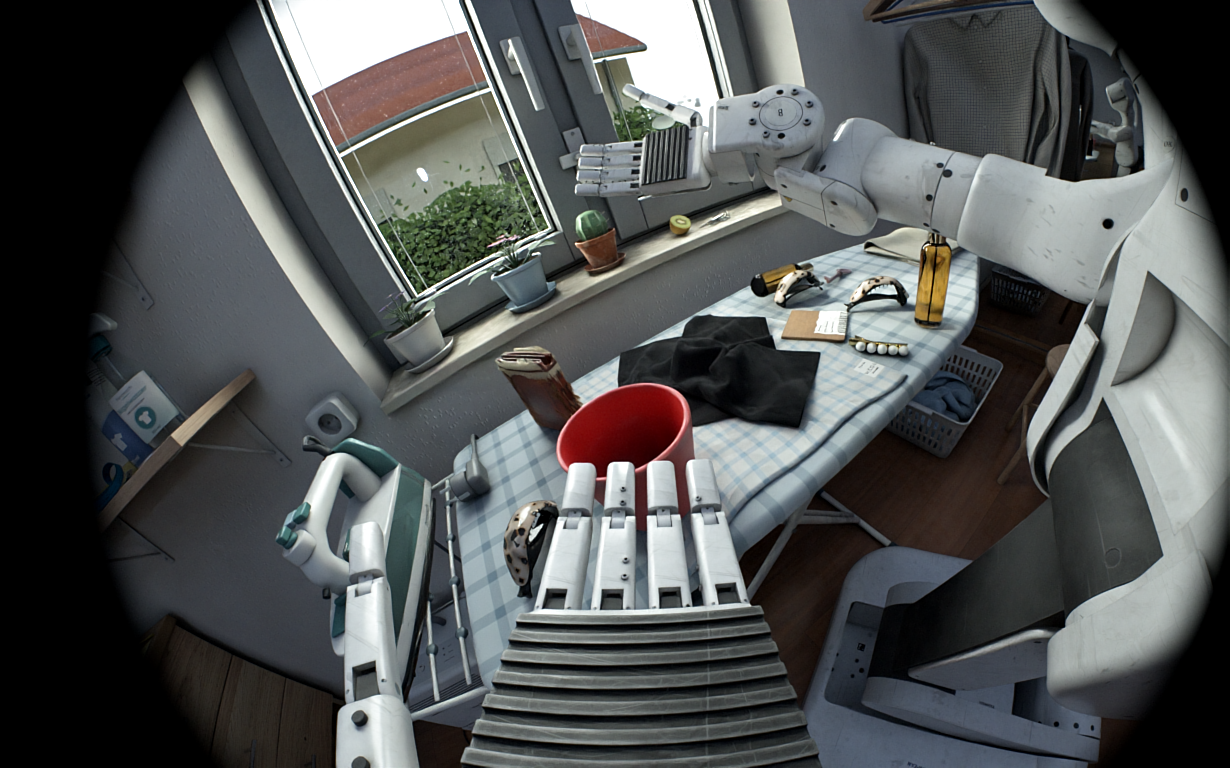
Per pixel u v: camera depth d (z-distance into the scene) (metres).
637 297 0.678
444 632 0.646
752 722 0.057
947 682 0.290
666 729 0.057
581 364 0.681
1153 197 0.086
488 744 0.051
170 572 0.333
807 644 0.836
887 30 0.636
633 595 0.112
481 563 0.314
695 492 0.158
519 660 0.073
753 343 0.447
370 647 0.076
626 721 0.060
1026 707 0.365
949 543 0.893
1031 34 0.387
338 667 0.648
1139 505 0.101
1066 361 0.169
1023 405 0.971
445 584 0.732
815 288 0.553
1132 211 0.099
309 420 0.416
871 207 0.268
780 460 0.311
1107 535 0.113
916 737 0.371
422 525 0.368
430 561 0.343
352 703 0.057
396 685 0.072
